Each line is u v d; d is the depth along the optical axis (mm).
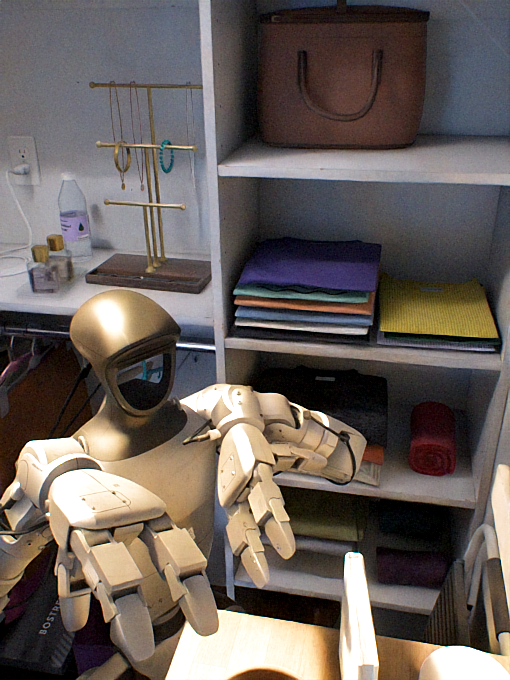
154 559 504
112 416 855
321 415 864
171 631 1030
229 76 1149
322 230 1497
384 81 1153
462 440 1517
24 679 1820
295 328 1241
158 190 1410
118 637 439
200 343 1349
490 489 1299
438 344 1214
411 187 1412
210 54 1038
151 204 1352
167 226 1571
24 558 601
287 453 781
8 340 1828
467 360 1191
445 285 1383
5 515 627
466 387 1603
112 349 752
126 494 523
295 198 1476
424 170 1062
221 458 763
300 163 1123
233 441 743
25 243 1674
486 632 1214
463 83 1300
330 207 1469
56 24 1409
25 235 1663
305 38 1150
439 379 1608
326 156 1172
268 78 1192
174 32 1367
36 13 1407
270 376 1543
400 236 1466
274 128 1227
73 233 1502
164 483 868
